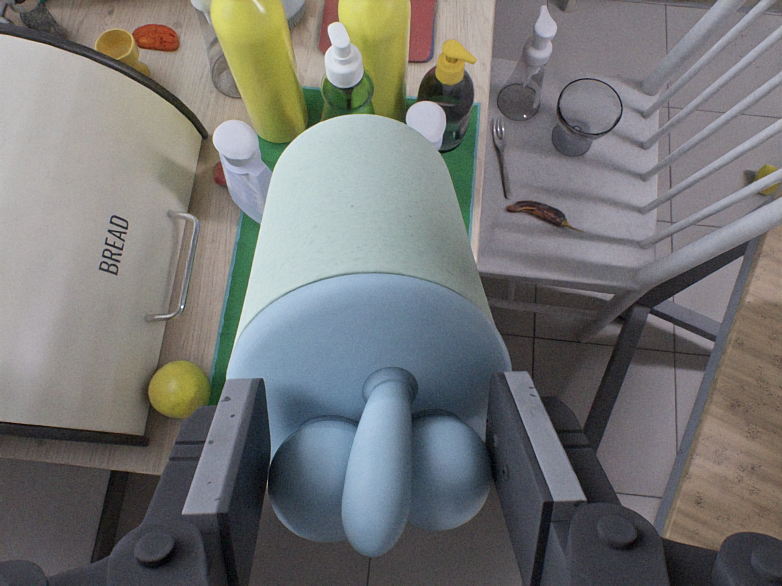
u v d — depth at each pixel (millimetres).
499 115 1078
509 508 110
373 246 128
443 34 787
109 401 581
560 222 1006
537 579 96
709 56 913
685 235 1501
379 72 614
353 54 526
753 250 853
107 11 797
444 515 114
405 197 149
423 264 126
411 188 154
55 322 545
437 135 566
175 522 84
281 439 132
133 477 1340
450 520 115
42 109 571
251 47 568
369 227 134
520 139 1064
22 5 708
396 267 122
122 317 599
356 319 116
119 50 740
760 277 813
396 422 112
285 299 120
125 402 601
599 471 100
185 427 110
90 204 581
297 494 112
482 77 770
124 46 740
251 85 627
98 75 605
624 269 998
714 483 739
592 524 84
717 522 727
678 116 963
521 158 1054
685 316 1302
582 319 1441
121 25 791
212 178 730
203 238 708
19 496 967
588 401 1388
